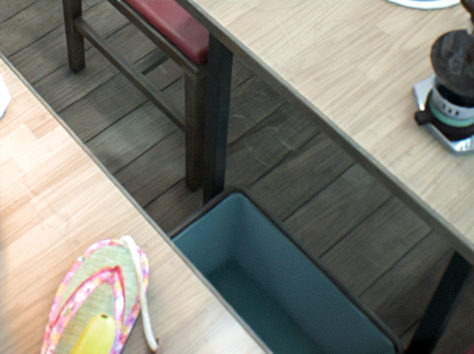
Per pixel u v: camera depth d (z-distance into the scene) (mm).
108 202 1068
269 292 1662
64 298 977
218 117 1546
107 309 968
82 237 1039
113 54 1848
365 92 1160
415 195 1062
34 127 1140
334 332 1526
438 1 1251
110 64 2084
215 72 1460
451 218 1041
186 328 966
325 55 1201
